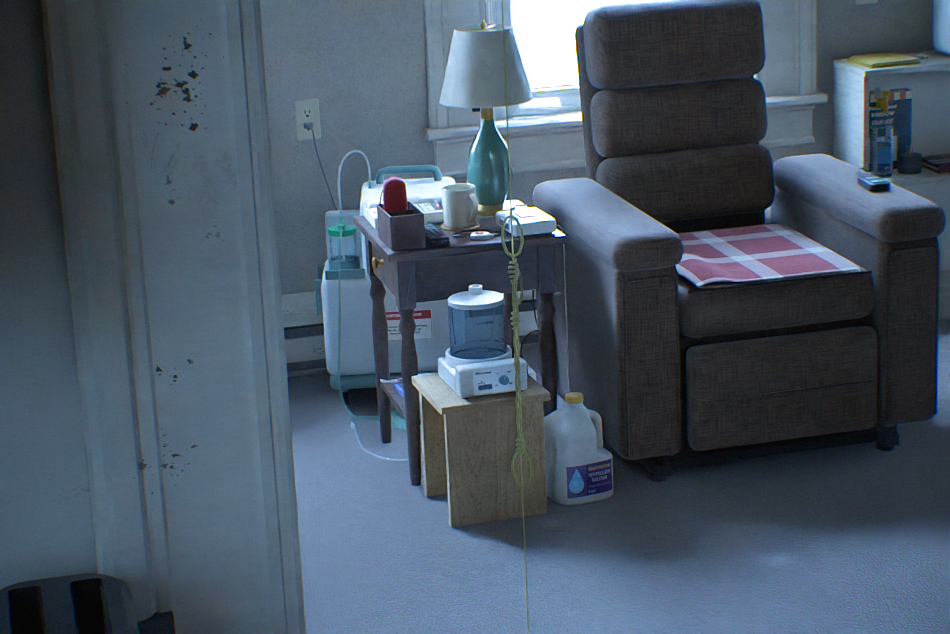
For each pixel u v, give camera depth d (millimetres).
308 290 6136
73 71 1871
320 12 5940
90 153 1893
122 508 1984
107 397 1953
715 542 4808
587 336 5267
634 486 5176
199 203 1943
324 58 5976
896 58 6231
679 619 4414
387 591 4625
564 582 4628
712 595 4525
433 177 6145
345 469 5387
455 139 6102
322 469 5395
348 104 6027
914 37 6415
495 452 4955
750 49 5621
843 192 5331
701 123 5628
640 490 5148
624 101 5577
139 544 1999
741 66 5624
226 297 1972
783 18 6276
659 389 5080
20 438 1973
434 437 5137
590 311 5218
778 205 5745
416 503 5132
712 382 5083
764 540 4807
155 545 2010
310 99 5993
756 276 5095
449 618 4472
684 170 5610
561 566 4715
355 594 4617
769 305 5097
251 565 2046
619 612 4462
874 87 6388
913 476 5155
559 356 5537
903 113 6366
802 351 5123
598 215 5175
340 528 4997
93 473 1973
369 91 6032
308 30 5944
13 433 1970
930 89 6436
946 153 6460
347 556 4828
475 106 5249
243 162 1941
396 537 4926
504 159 5364
